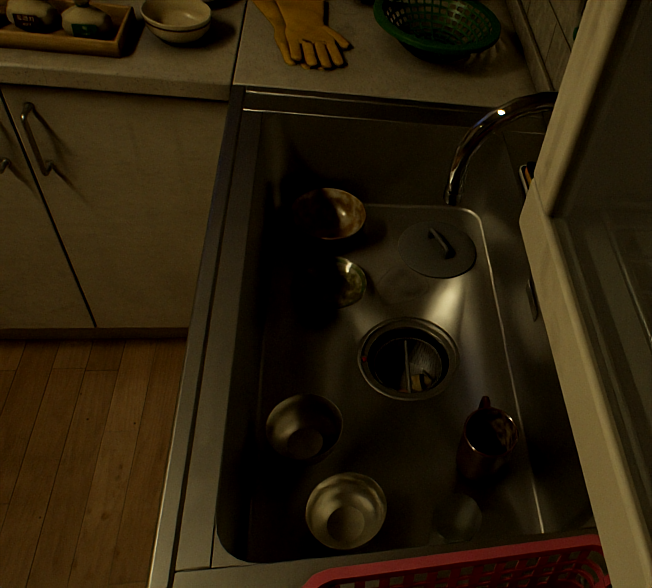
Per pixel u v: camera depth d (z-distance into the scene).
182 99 1.151
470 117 1.232
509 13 1.549
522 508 0.953
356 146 1.190
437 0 1.507
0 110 1.100
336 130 1.157
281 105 1.122
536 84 1.340
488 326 1.162
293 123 1.130
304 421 0.950
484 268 1.254
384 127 1.173
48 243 1.337
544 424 0.957
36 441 1.462
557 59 1.248
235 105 1.089
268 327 1.052
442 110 1.225
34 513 1.365
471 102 1.261
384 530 0.885
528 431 1.020
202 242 1.416
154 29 1.115
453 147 1.235
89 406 1.543
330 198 1.225
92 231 1.336
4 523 1.339
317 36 1.260
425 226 1.283
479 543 0.707
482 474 0.936
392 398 1.021
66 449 1.466
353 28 1.339
